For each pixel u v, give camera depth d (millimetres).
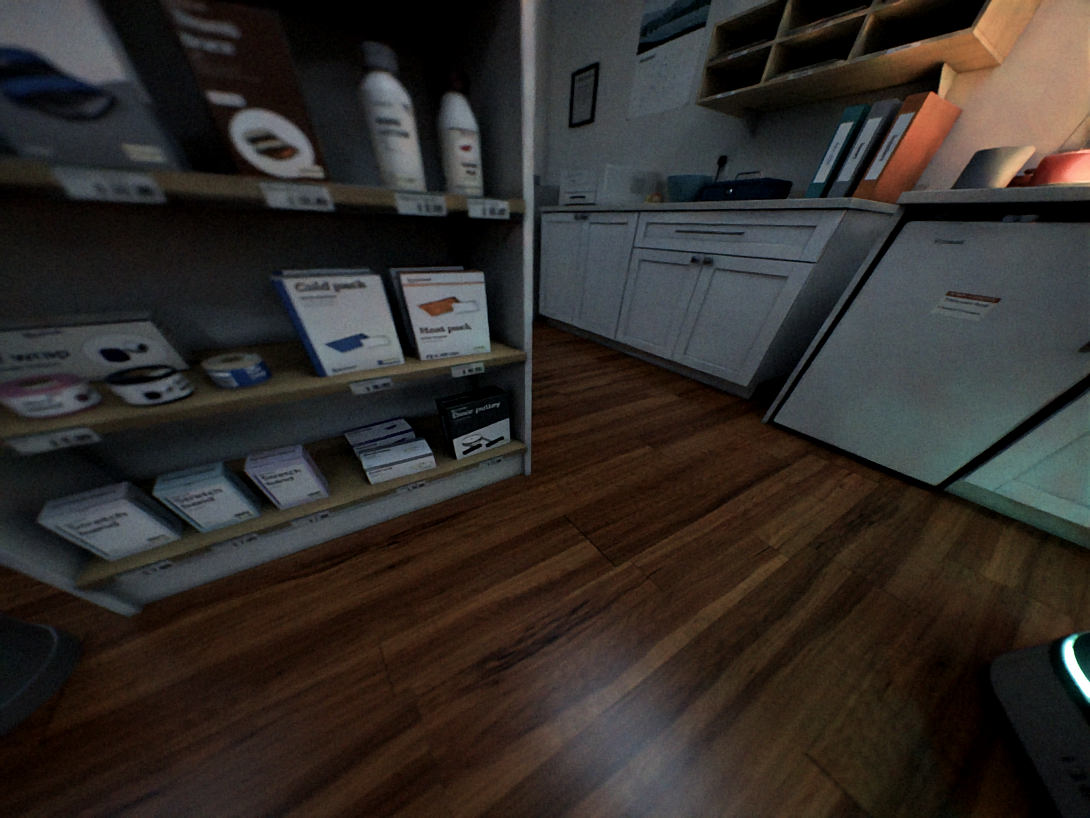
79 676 532
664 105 1698
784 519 879
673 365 1767
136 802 421
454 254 782
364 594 665
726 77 1320
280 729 486
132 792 428
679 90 1619
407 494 810
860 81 1083
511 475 983
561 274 2120
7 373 461
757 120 1420
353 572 705
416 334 602
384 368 601
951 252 789
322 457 826
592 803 434
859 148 1029
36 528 510
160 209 523
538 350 2003
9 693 470
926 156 1063
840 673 573
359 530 801
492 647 589
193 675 539
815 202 1013
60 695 511
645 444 1164
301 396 524
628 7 1664
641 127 1835
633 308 1756
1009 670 527
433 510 864
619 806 432
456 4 469
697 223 1328
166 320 602
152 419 445
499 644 594
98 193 317
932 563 775
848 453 1159
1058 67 891
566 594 679
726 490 971
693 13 1465
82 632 588
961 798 449
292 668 552
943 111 966
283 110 366
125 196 326
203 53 323
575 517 860
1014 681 512
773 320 1239
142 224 523
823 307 1321
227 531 624
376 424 866
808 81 1098
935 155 1099
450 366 628
